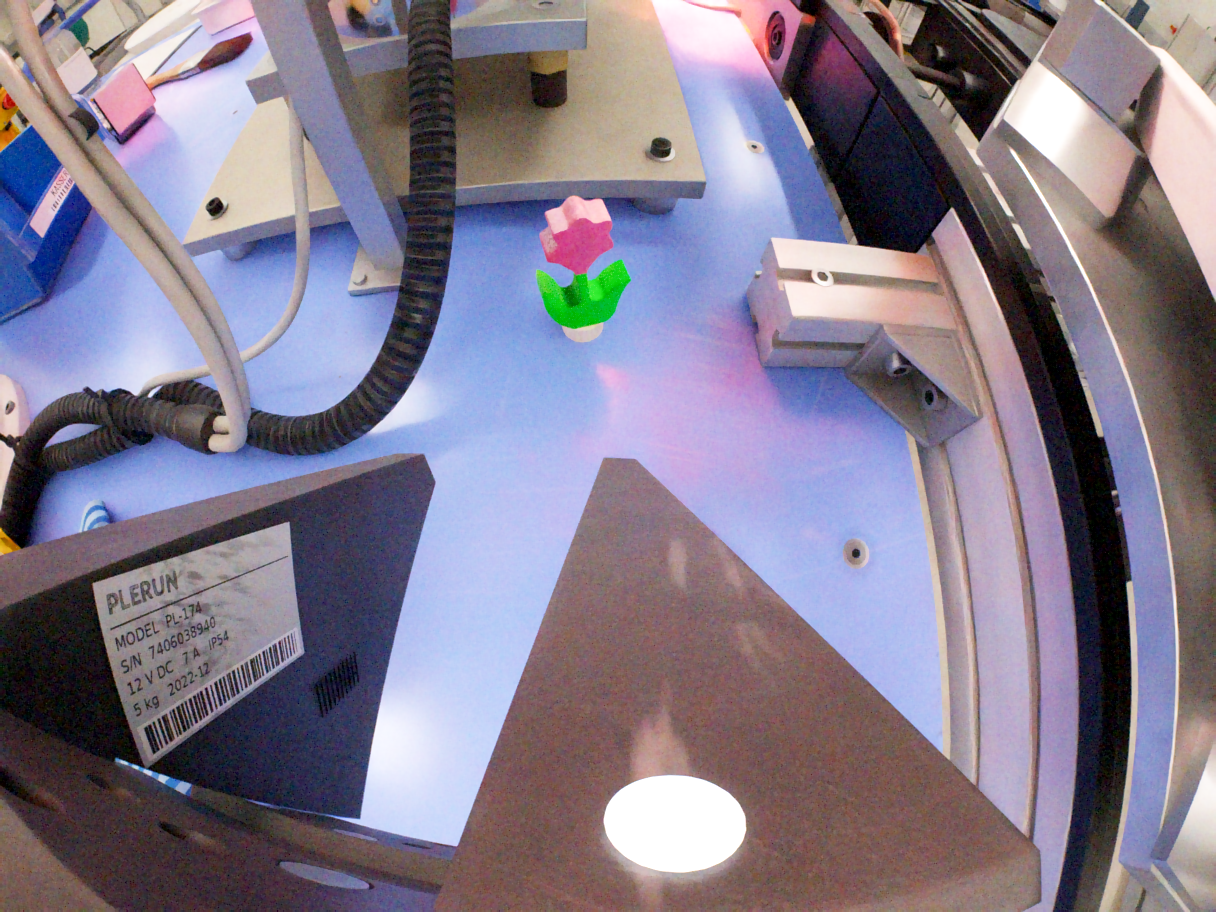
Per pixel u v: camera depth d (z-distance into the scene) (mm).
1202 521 73
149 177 296
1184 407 84
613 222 270
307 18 110
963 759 184
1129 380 85
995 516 185
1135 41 55
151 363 235
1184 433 81
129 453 217
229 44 357
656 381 239
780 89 334
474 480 221
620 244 264
